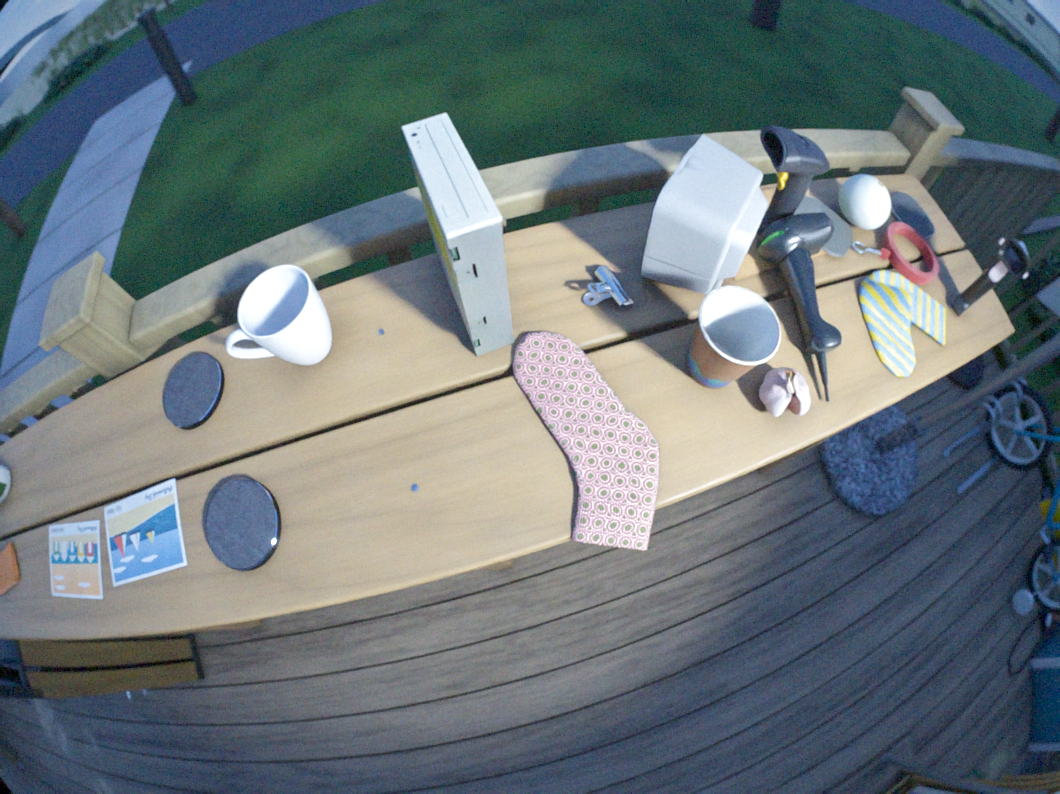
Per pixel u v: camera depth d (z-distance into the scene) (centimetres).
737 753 108.1
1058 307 98.7
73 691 56.2
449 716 115.1
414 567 41.5
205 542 41.5
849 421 46.6
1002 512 131.2
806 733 108.5
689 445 45.8
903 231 56.8
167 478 44.7
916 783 82.1
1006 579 120.0
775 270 54.0
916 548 129.4
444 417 47.0
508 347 49.8
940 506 134.5
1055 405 142.6
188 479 44.1
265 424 46.6
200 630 92.1
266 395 47.9
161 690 109.5
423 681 119.1
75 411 47.0
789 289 50.0
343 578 40.9
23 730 78.1
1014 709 94.2
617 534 42.3
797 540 133.3
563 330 50.5
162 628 37.4
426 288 52.7
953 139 67.8
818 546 132.2
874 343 49.9
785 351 49.8
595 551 133.9
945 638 115.1
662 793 104.3
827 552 131.3
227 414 47.0
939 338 50.1
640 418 46.9
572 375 47.6
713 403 47.5
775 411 44.6
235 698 112.3
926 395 151.5
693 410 47.2
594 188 56.4
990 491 135.1
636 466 44.3
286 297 45.8
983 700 100.9
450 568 41.6
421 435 46.3
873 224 53.2
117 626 36.7
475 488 44.4
